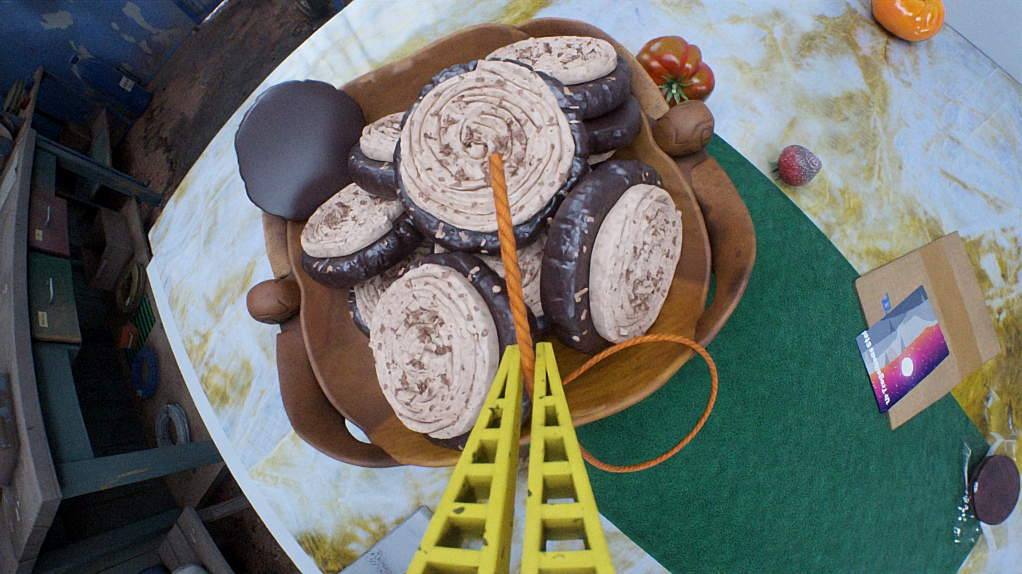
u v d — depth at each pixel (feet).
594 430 0.824
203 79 5.965
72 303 2.341
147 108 6.439
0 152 2.727
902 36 0.824
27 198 2.267
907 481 0.619
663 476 0.774
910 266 0.728
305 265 0.695
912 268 0.726
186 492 3.334
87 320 4.009
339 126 0.757
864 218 0.798
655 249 0.597
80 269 4.384
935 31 0.738
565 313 0.515
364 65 1.179
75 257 4.182
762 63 0.942
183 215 1.224
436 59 0.795
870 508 0.632
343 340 0.814
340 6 4.248
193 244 1.172
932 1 0.691
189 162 5.343
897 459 0.641
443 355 0.552
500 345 0.522
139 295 3.999
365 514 0.873
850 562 0.609
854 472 0.667
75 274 4.215
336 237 0.666
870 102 0.851
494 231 0.577
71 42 4.495
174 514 3.139
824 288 0.781
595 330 0.579
